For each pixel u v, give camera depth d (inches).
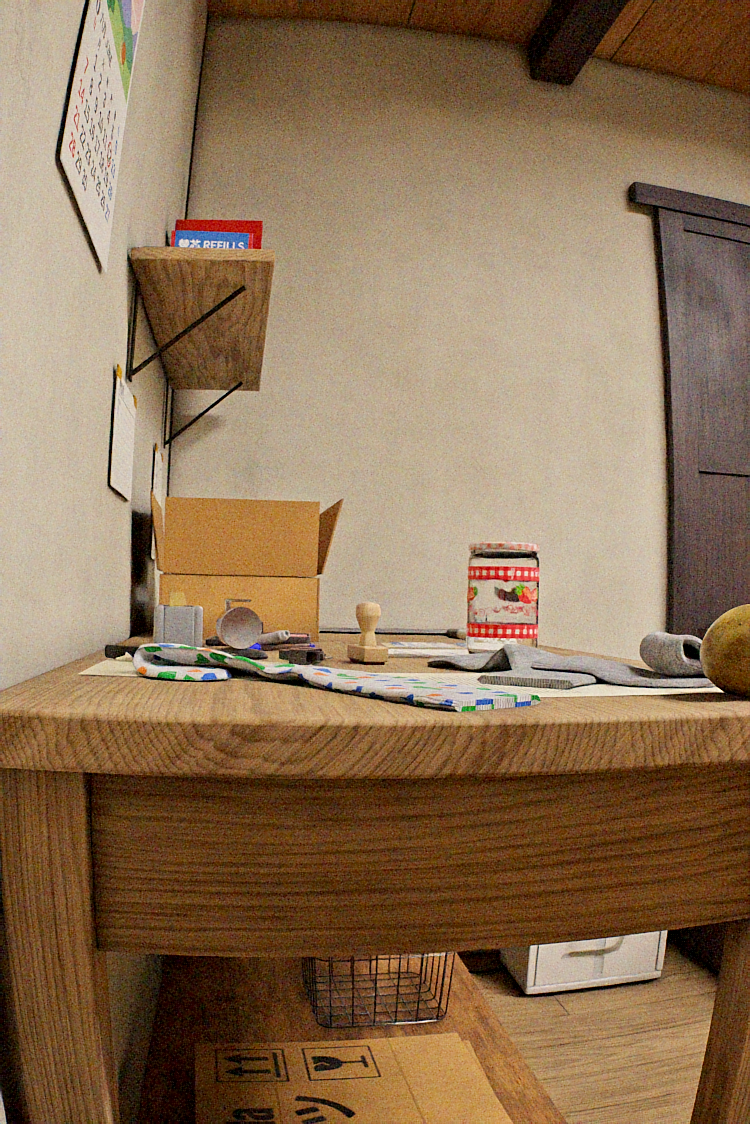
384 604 83.14
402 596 83.36
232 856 22.13
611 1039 62.87
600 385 86.26
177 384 75.81
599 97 87.47
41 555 29.77
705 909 23.67
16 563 26.23
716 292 87.14
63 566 33.79
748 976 23.70
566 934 23.13
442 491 84.05
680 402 85.72
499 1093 43.63
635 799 23.45
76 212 31.21
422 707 23.49
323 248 83.31
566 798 23.20
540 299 85.76
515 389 85.17
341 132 83.84
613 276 86.82
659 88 88.50
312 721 20.74
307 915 22.31
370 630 38.88
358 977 61.05
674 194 86.00
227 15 82.45
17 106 21.12
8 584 25.30
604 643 85.61
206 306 54.30
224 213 82.25
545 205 86.17
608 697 26.03
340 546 82.80
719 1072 24.20
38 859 20.96
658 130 88.21
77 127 28.13
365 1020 53.75
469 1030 52.08
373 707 23.32
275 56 83.25
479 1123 38.58
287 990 58.32
